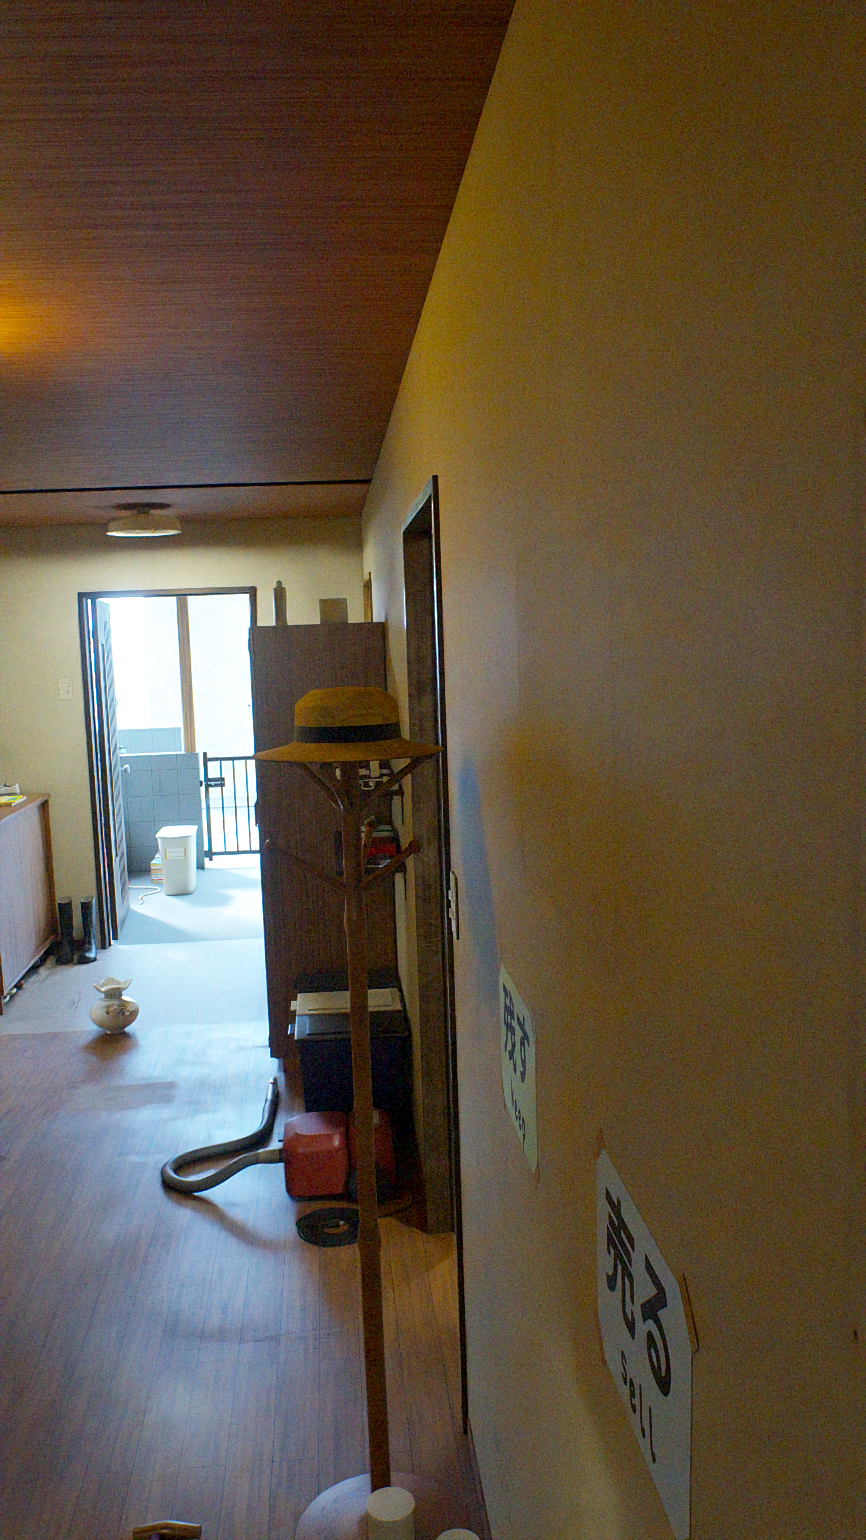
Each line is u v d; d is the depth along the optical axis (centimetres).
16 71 139.2
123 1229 360.3
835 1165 57.8
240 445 422.2
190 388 323.8
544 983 139.2
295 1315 311.0
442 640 240.2
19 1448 259.5
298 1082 478.5
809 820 59.5
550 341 118.8
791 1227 63.9
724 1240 75.6
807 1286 61.8
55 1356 294.7
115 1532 233.3
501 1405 198.0
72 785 688.1
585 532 107.2
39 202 182.2
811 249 55.7
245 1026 550.7
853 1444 56.4
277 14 129.1
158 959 673.1
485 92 150.5
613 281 92.9
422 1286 323.4
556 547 120.8
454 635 219.6
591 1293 118.8
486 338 162.4
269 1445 259.3
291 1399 275.5
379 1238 221.4
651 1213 93.9
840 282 52.8
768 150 60.1
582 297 103.8
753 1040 69.0
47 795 677.5
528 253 128.3
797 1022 62.1
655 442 83.6
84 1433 264.5
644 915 92.6
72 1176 397.9
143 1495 244.0
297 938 483.9
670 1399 89.7
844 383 53.0
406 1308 312.8
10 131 155.9
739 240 65.1
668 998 86.7
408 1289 322.1
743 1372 72.6
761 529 64.2
